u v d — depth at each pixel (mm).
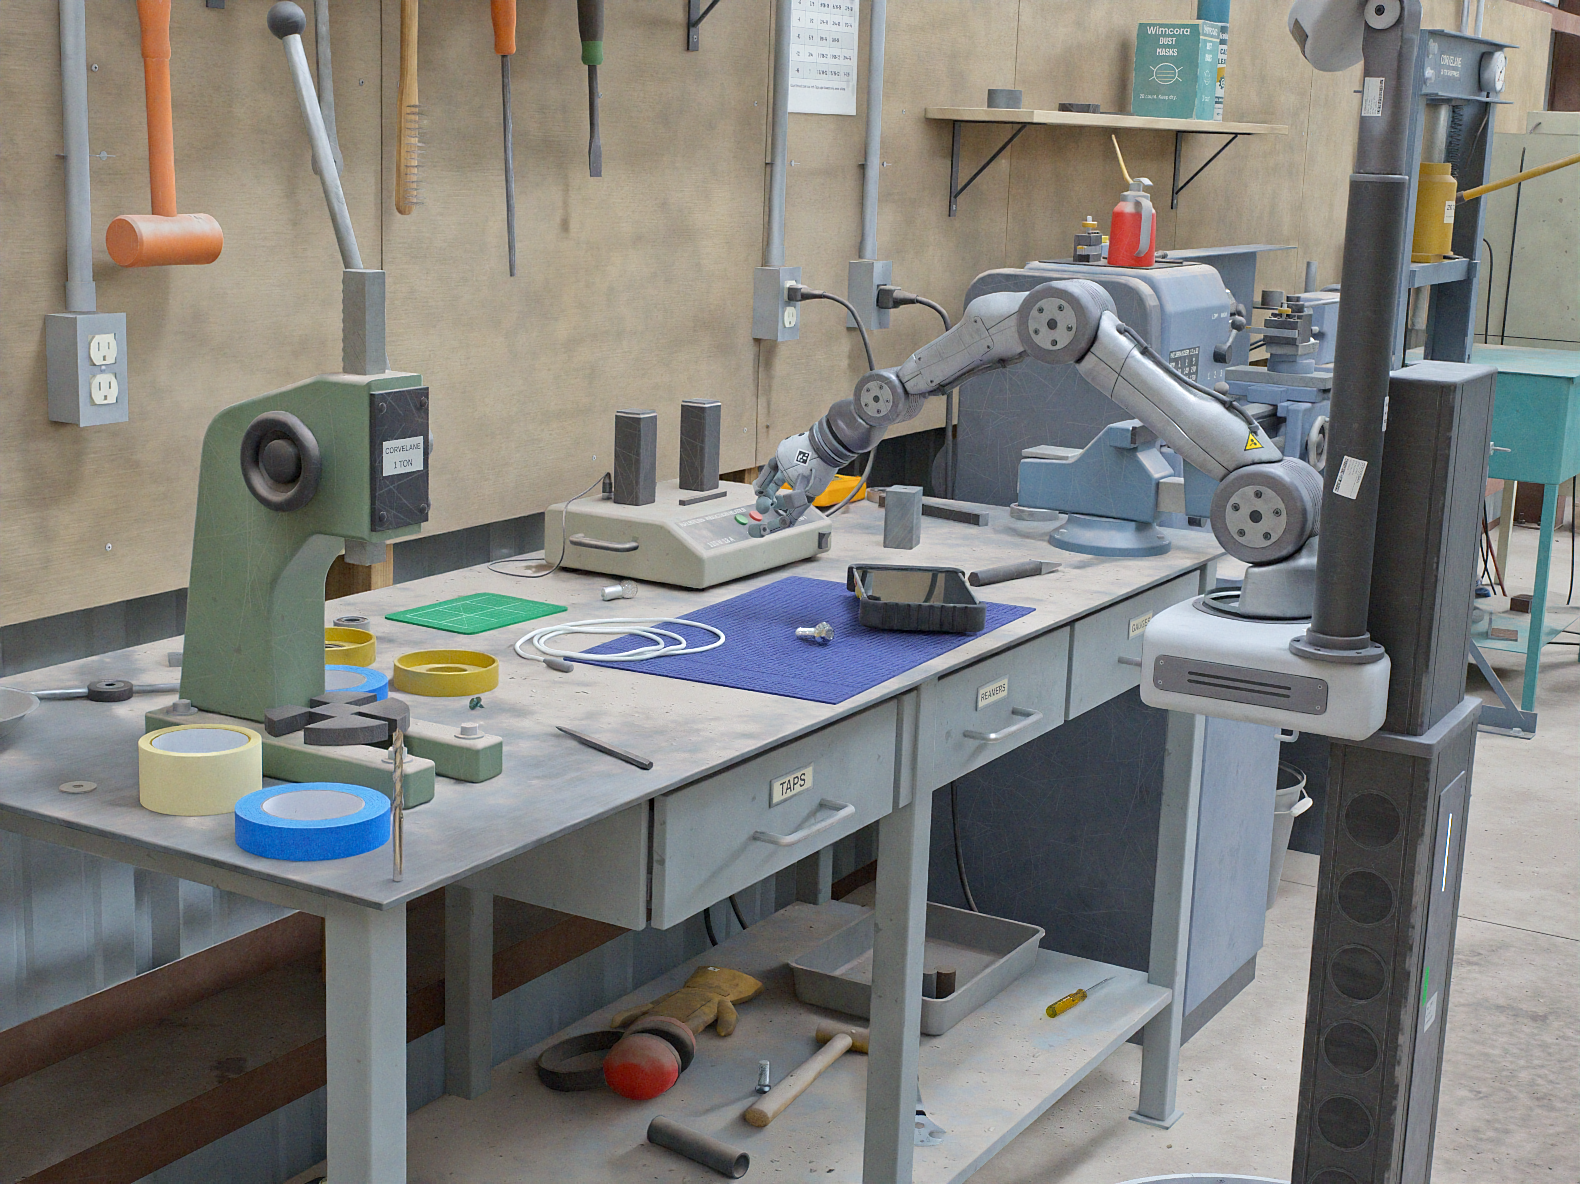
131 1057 2604
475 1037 2836
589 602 2618
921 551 3015
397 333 2621
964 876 3635
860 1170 2695
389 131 2561
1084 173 4301
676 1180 2652
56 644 2502
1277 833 4248
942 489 3701
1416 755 2150
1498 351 6334
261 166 2392
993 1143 2783
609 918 2037
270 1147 2934
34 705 1952
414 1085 3187
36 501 2189
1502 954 4127
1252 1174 3207
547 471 2917
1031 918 3713
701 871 2069
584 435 2978
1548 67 8484
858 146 3517
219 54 2318
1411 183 4926
